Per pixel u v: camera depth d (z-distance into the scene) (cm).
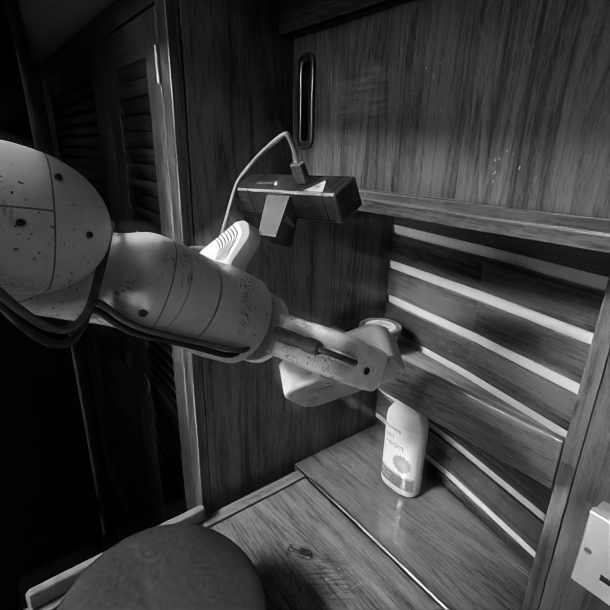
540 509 56.7
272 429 72.3
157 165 55.6
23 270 19.5
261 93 54.5
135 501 114.1
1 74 91.4
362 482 73.7
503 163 34.8
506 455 50.4
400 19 41.7
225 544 49.3
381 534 63.6
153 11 47.7
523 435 48.2
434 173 41.8
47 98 104.9
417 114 42.1
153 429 83.2
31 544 89.4
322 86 51.9
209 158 52.8
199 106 50.3
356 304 76.2
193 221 53.9
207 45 49.0
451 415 55.7
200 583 45.2
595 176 29.9
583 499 44.3
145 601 43.2
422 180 43.1
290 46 55.1
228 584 45.5
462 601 54.5
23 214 19.2
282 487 72.4
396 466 70.1
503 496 62.2
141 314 26.6
